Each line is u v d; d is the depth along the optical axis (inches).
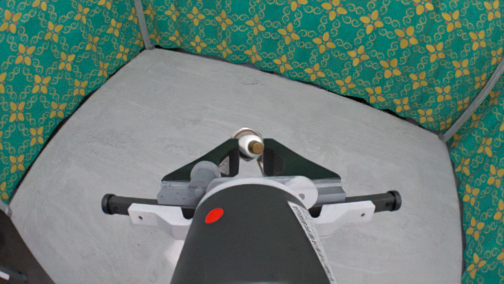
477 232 12.47
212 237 2.14
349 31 19.49
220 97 23.80
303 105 23.97
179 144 19.46
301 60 24.43
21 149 14.23
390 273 12.94
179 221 3.50
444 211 16.19
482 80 15.10
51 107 18.06
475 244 11.93
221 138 20.24
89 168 16.85
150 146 19.05
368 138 21.64
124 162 17.71
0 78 9.68
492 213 10.94
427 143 22.02
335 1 17.98
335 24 19.85
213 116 21.93
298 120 22.43
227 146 6.50
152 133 20.02
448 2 12.17
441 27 14.46
